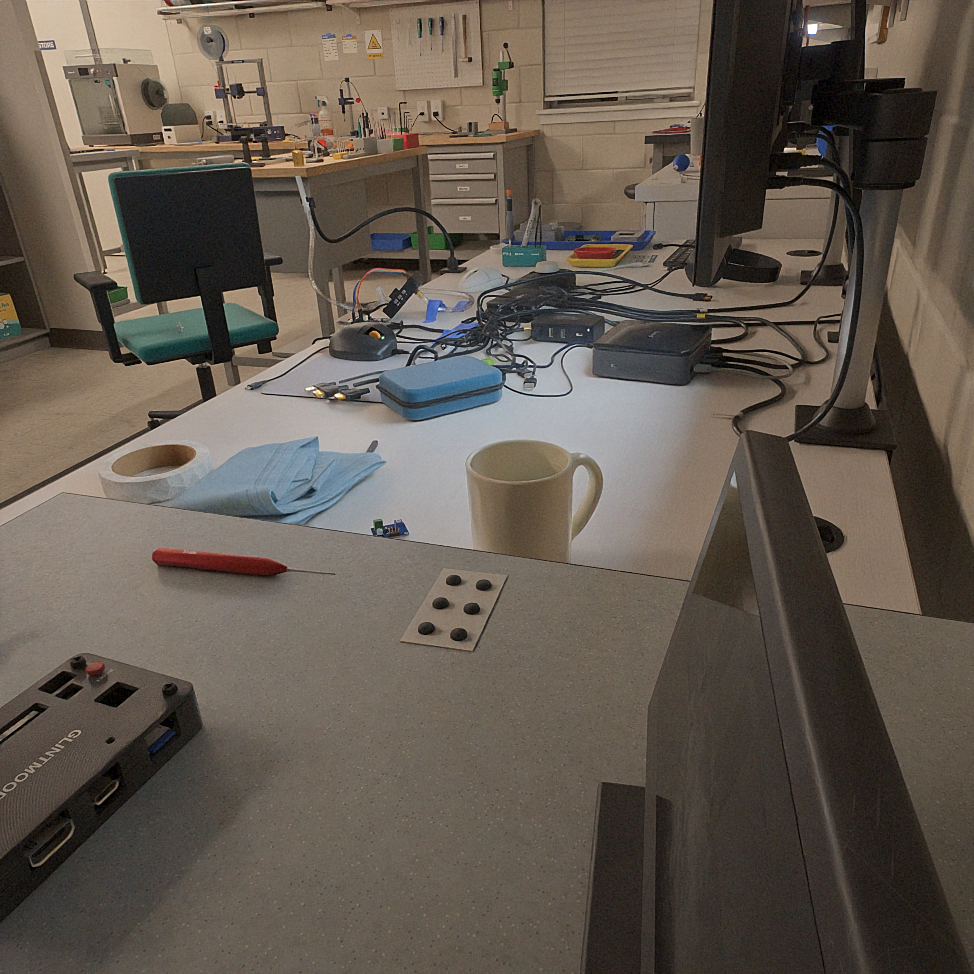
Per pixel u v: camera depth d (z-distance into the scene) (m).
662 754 0.238
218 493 0.700
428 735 0.303
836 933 0.100
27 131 3.676
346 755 0.296
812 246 1.762
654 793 0.237
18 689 0.342
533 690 0.323
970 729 0.294
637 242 1.817
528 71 5.052
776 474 0.209
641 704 0.312
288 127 5.755
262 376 1.119
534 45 4.979
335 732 0.307
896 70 1.771
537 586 0.391
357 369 1.119
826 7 2.832
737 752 0.160
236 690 0.333
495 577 0.399
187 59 5.799
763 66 0.630
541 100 5.098
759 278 1.449
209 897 0.247
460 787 0.280
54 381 3.646
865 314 0.776
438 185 4.876
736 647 0.180
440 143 4.732
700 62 4.718
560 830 0.262
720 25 0.562
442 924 0.235
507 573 0.403
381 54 5.314
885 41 2.146
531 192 5.307
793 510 0.192
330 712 0.317
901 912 0.099
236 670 0.344
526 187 5.270
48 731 0.288
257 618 0.378
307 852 0.259
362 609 0.381
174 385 3.514
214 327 2.506
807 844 0.115
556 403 0.963
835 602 0.158
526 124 5.189
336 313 4.585
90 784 0.267
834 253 1.430
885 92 0.583
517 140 4.901
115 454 0.823
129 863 0.260
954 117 1.036
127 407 3.278
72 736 0.285
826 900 0.105
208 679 0.340
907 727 0.296
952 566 0.746
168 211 2.325
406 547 0.431
